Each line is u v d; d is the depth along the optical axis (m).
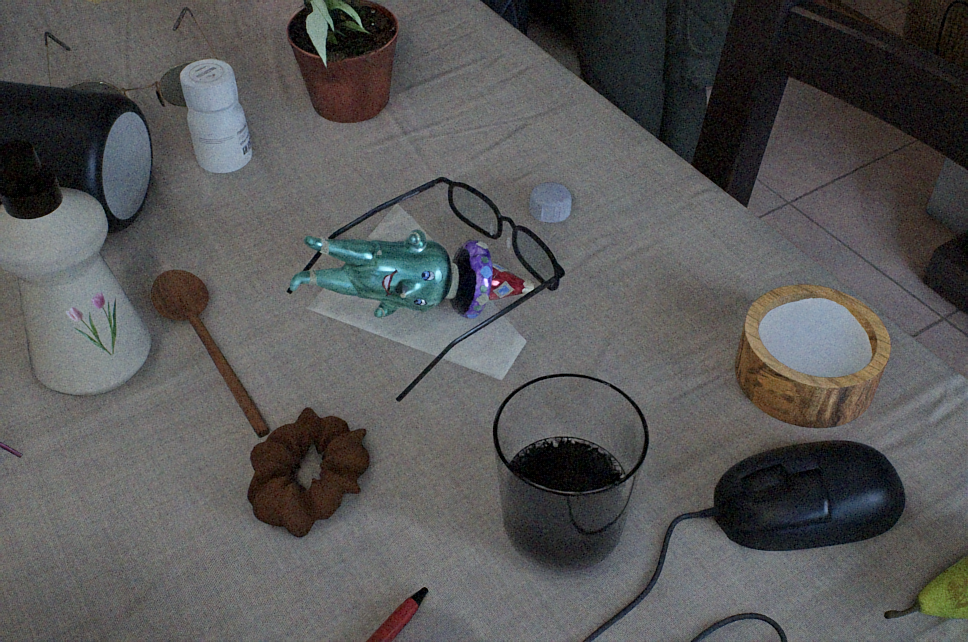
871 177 2.091
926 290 1.880
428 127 0.918
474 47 1.001
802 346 0.703
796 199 2.044
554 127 0.919
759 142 0.947
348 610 0.609
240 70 0.973
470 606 0.611
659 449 0.688
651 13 1.464
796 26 0.858
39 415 0.702
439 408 0.709
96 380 0.695
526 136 0.910
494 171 0.878
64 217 0.632
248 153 0.877
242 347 0.744
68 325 0.667
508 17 1.417
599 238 0.824
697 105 1.657
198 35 1.011
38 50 0.990
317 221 0.834
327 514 0.638
